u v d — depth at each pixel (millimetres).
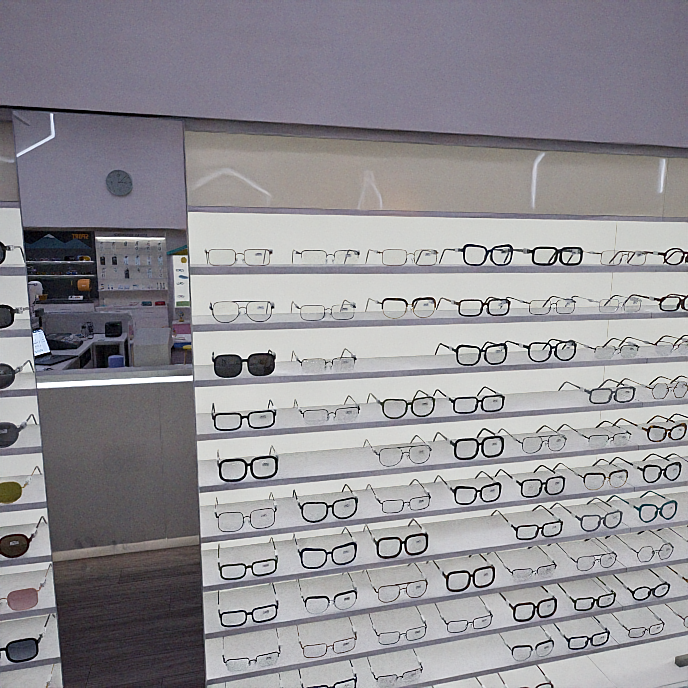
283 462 1390
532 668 1723
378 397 1491
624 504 1715
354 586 1426
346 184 1213
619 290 1622
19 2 980
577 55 1253
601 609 1599
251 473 1279
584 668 1725
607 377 1662
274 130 1134
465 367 1363
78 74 1020
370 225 1409
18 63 994
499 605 1613
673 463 1584
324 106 1136
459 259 1483
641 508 1592
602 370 1653
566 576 1548
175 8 1041
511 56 1215
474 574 1479
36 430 1245
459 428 1567
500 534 1530
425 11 1154
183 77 1063
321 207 1208
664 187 1411
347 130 1170
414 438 1502
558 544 1644
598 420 1679
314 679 1492
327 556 1416
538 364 1412
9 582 1298
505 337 1556
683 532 1792
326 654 1415
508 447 1506
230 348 1373
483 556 1644
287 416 1360
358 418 1349
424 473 1563
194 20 1052
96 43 1019
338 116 1146
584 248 1571
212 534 1281
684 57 1320
